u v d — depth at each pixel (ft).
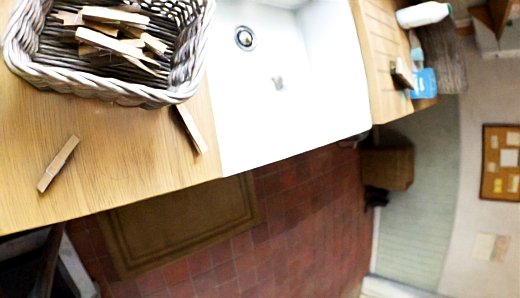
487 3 2.187
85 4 0.779
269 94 2.370
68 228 3.221
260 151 1.439
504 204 3.668
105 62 0.794
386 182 6.580
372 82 2.075
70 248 2.851
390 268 7.636
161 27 0.972
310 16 2.438
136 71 0.912
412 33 2.797
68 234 3.216
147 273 3.875
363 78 2.116
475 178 4.631
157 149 0.987
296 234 5.781
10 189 0.682
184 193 4.211
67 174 0.803
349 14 2.033
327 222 6.485
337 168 6.601
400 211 7.191
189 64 0.791
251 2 2.244
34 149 0.735
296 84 2.572
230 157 1.361
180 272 4.208
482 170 4.367
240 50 2.183
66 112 0.796
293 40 2.553
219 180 4.563
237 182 4.776
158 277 3.986
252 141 1.893
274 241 5.391
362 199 7.558
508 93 3.285
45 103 0.751
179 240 4.166
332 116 2.544
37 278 1.448
